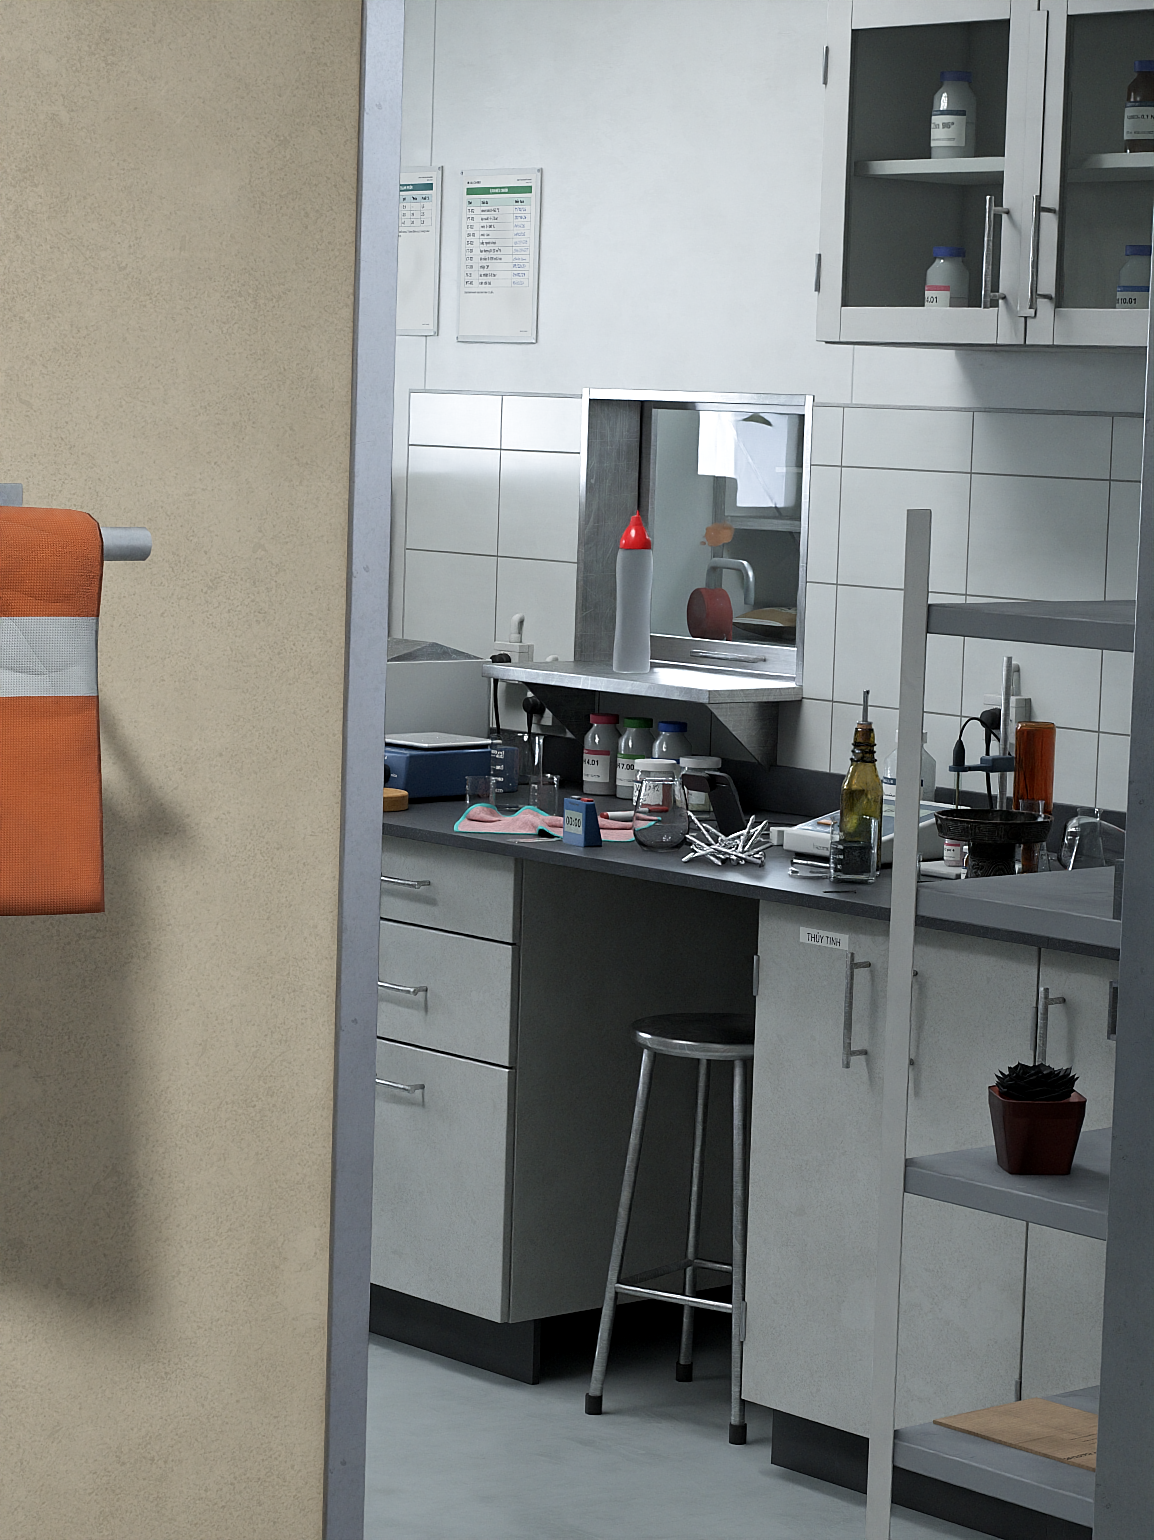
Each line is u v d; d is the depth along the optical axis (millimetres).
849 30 6066
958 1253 5476
